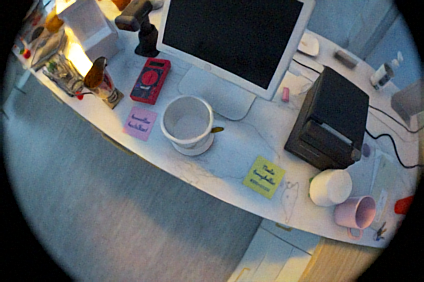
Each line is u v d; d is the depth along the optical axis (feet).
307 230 1.168
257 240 3.057
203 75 1.654
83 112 1.550
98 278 2.946
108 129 1.487
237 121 1.517
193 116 1.454
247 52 1.020
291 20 0.827
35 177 3.915
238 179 1.344
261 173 1.355
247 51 1.017
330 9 6.940
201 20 1.033
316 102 1.118
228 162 1.393
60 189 3.875
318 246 1.247
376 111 1.560
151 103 1.549
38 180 3.891
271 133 1.478
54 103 4.941
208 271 3.297
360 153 0.951
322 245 1.206
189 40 1.132
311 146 1.132
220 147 1.437
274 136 1.468
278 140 1.456
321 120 1.076
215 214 3.857
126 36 1.920
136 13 1.277
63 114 4.777
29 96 5.109
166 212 3.856
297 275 1.268
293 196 1.283
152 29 1.749
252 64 1.042
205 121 1.426
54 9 1.959
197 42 1.117
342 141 1.032
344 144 1.024
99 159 4.283
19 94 5.186
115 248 3.405
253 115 1.537
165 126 1.204
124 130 1.480
